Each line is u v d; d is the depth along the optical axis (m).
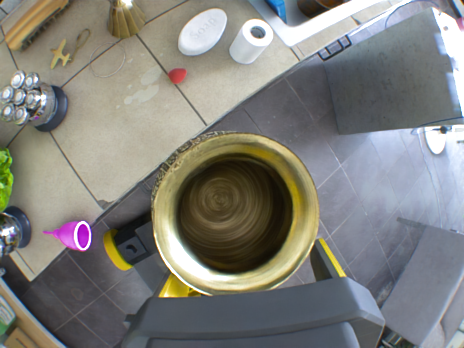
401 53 0.773
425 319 0.896
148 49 0.341
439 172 1.677
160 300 0.102
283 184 0.161
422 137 1.584
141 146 0.350
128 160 0.347
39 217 0.317
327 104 1.352
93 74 0.323
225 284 0.147
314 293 0.092
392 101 0.916
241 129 1.251
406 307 1.063
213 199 0.232
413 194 1.590
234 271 0.156
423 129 1.584
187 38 0.323
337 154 1.388
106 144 0.338
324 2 0.649
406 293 1.127
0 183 0.249
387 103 0.950
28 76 0.214
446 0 1.752
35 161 0.310
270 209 0.226
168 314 0.093
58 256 1.076
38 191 0.314
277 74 0.388
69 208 0.330
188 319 0.089
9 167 0.297
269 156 0.150
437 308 0.869
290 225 0.162
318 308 0.083
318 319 0.078
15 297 0.919
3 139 0.290
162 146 0.357
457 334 1.097
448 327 1.009
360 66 1.048
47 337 0.945
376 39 0.879
